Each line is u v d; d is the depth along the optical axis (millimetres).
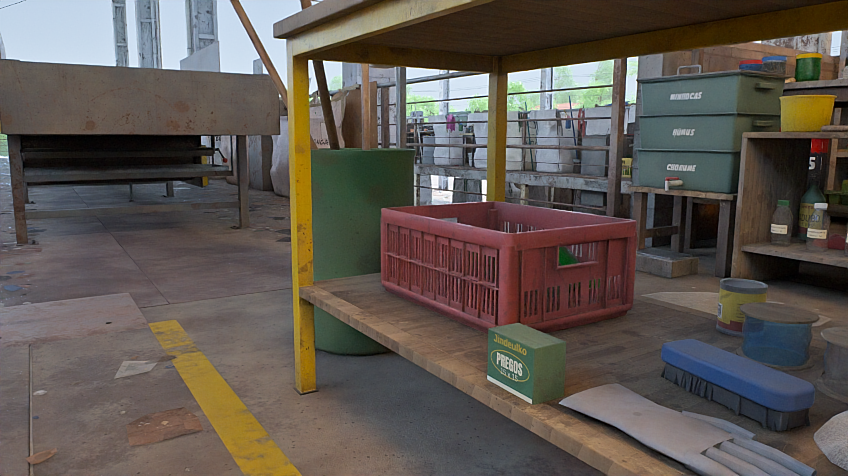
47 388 1342
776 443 626
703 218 3357
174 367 1473
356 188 1488
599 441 631
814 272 2566
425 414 1230
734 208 2420
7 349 1587
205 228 3743
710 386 722
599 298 1040
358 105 5578
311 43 1129
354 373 1443
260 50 1671
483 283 965
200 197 5690
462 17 1020
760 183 2302
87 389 1339
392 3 876
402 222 1156
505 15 1001
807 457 597
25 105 2573
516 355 735
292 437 1132
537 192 16457
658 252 2584
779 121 2526
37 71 2580
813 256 2073
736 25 1000
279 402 1282
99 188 6667
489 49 1384
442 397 1311
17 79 2546
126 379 1397
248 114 3087
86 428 1158
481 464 1041
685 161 2553
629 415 649
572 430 655
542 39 1240
